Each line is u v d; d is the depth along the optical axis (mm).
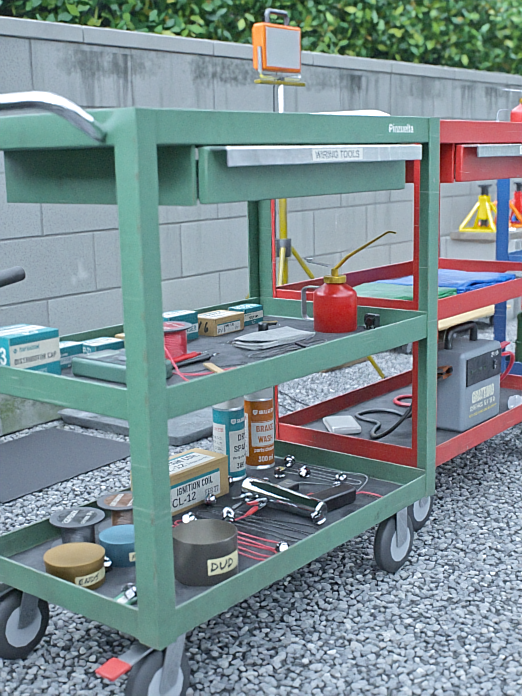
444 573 1889
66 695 1477
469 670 1524
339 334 1827
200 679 1516
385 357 3877
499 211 2765
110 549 1553
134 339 1232
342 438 2125
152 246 1213
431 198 1749
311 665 1551
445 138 1918
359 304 2039
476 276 2431
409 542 1900
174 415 1282
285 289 2249
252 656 1590
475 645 1599
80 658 1598
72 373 1545
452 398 2250
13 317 2871
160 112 1205
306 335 1777
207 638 1655
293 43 3111
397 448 2039
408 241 4624
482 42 7975
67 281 3017
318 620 1699
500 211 2763
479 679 1503
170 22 5034
